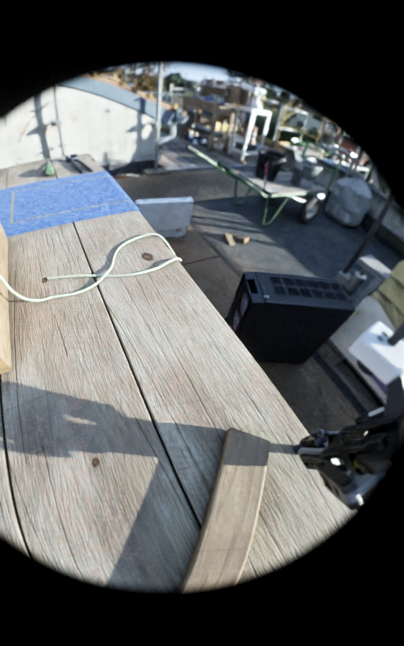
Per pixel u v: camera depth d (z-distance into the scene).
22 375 0.307
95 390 0.302
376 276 1.187
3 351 0.299
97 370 0.320
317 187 2.330
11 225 0.538
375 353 0.140
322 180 2.880
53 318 0.371
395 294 0.901
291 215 2.588
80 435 0.266
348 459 0.177
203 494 0.236
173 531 0.213
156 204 1.735
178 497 0.233
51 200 0.628
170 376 0.321
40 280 0.425
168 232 2.033
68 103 2.171
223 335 0.370
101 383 0.309
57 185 0.699
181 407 0.295
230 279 1.760
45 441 0.259
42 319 0.369
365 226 2.580
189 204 1.801
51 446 0.256
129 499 0.229
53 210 0.589
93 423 0.276
